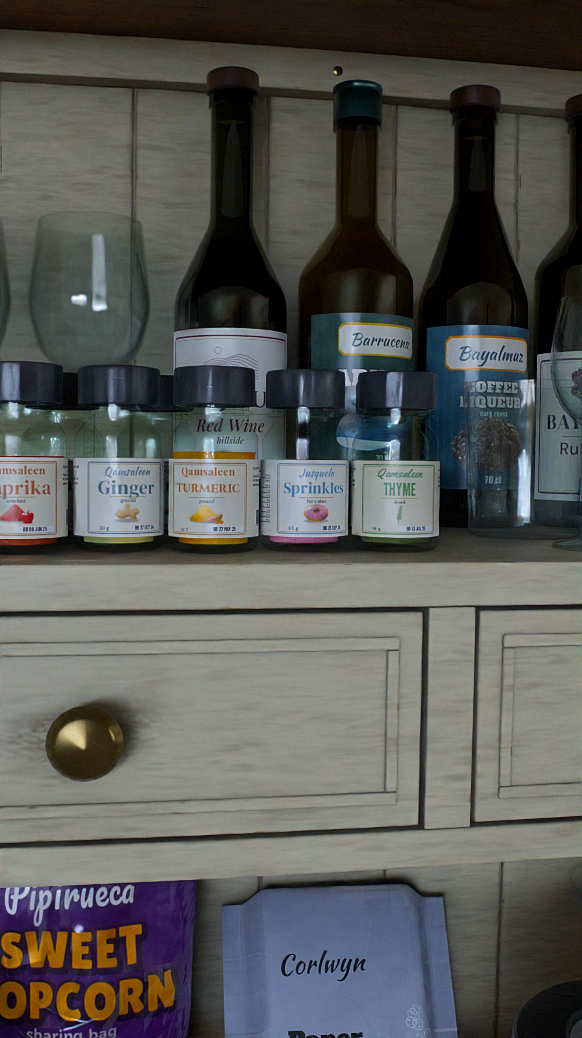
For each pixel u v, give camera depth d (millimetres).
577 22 645
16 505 458
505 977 775
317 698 446
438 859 458
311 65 696
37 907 611
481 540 578
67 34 670
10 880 428
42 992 609
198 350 640
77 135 692
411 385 490
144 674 434
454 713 455
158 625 434
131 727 434
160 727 436
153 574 431
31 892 609
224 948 712
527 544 553
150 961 621
